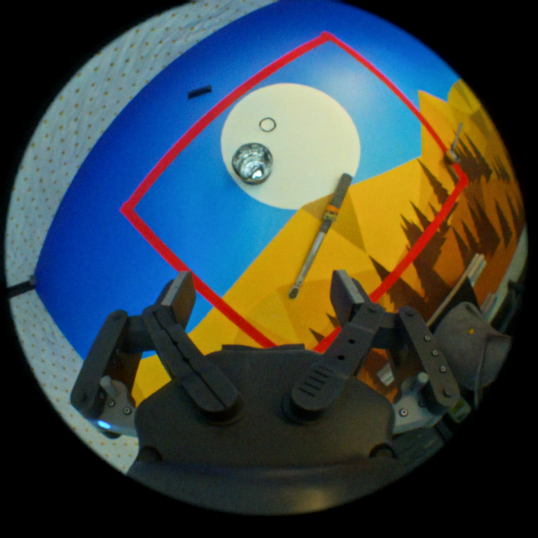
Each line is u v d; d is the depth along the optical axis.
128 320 0.093
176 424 0.050
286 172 0.504
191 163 0.502
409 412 0.054
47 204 0.452
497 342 0.300
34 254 0.502
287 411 0.056
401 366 0.082
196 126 0.488
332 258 0.529
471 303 0.494
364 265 0.531
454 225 0.514
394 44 0.431
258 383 0.067
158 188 0.509
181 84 0.470
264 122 0.488
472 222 0.511
